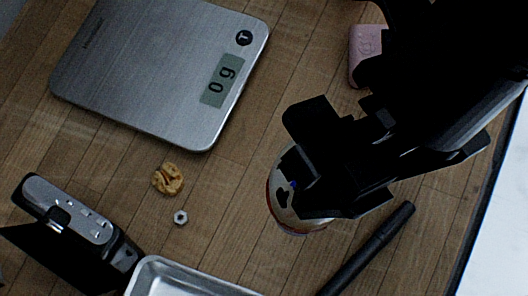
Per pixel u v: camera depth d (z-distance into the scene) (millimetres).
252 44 722
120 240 580
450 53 289
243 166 683
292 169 295
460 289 593
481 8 272
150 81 720
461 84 292
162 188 674
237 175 680
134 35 748
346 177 308
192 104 701
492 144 656
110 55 741
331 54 724
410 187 649
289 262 635
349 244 634
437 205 638
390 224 617
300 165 292
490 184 1548
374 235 620
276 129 696
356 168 309
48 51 777
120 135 717
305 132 328
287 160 296
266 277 631
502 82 285
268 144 690
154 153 703
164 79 718
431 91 302
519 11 235
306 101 340
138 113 705
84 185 698
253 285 630
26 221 689
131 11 763
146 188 687
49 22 796
